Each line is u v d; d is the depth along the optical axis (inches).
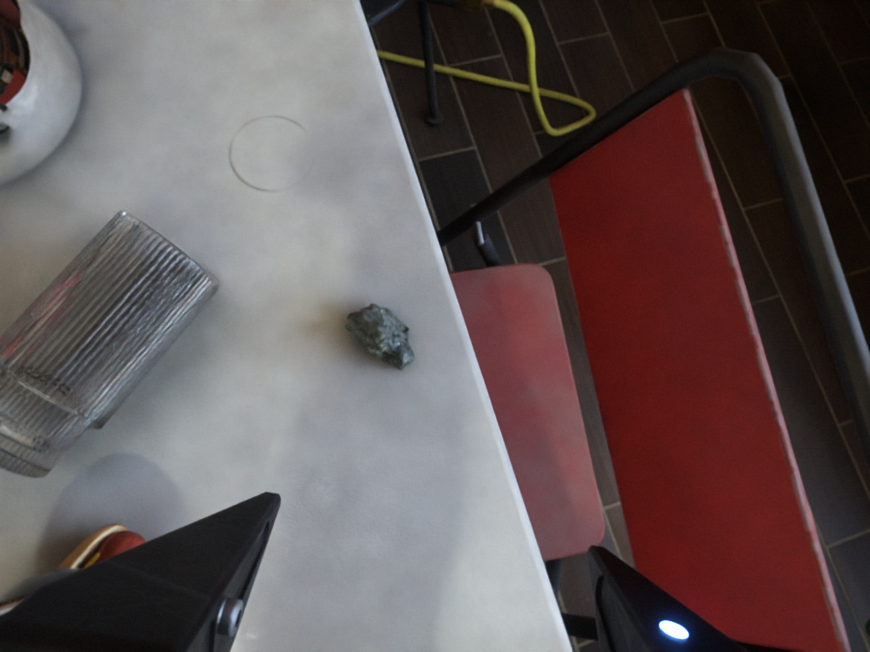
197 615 3.54
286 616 13.53
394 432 14.76
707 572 17.27
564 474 26.19
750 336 16.20
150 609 3.52
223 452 14.21
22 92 13.83
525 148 50.16
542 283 28.22
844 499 45.96
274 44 16.96
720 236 16.86
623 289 19.58
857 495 46.15
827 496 45.86
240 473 14.14
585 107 51.29
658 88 18.24
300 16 17.27
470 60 51.64
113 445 13.98
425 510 14.40
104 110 15.92
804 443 46.68
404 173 16.45
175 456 14.07
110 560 3.95
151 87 16.23
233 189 15.80
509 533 14.49
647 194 18.80
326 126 16.53
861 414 13.88
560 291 47.45
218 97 16.38
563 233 21.72
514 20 53.10
